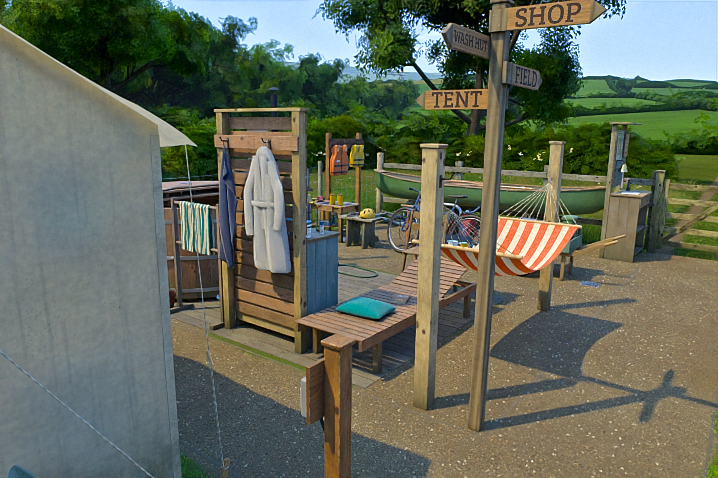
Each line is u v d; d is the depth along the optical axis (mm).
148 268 2114
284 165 3994
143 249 2084
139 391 2145
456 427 3125
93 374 1979
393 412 3285
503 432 3079
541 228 4615
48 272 1799
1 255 1676
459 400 3443
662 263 7205
